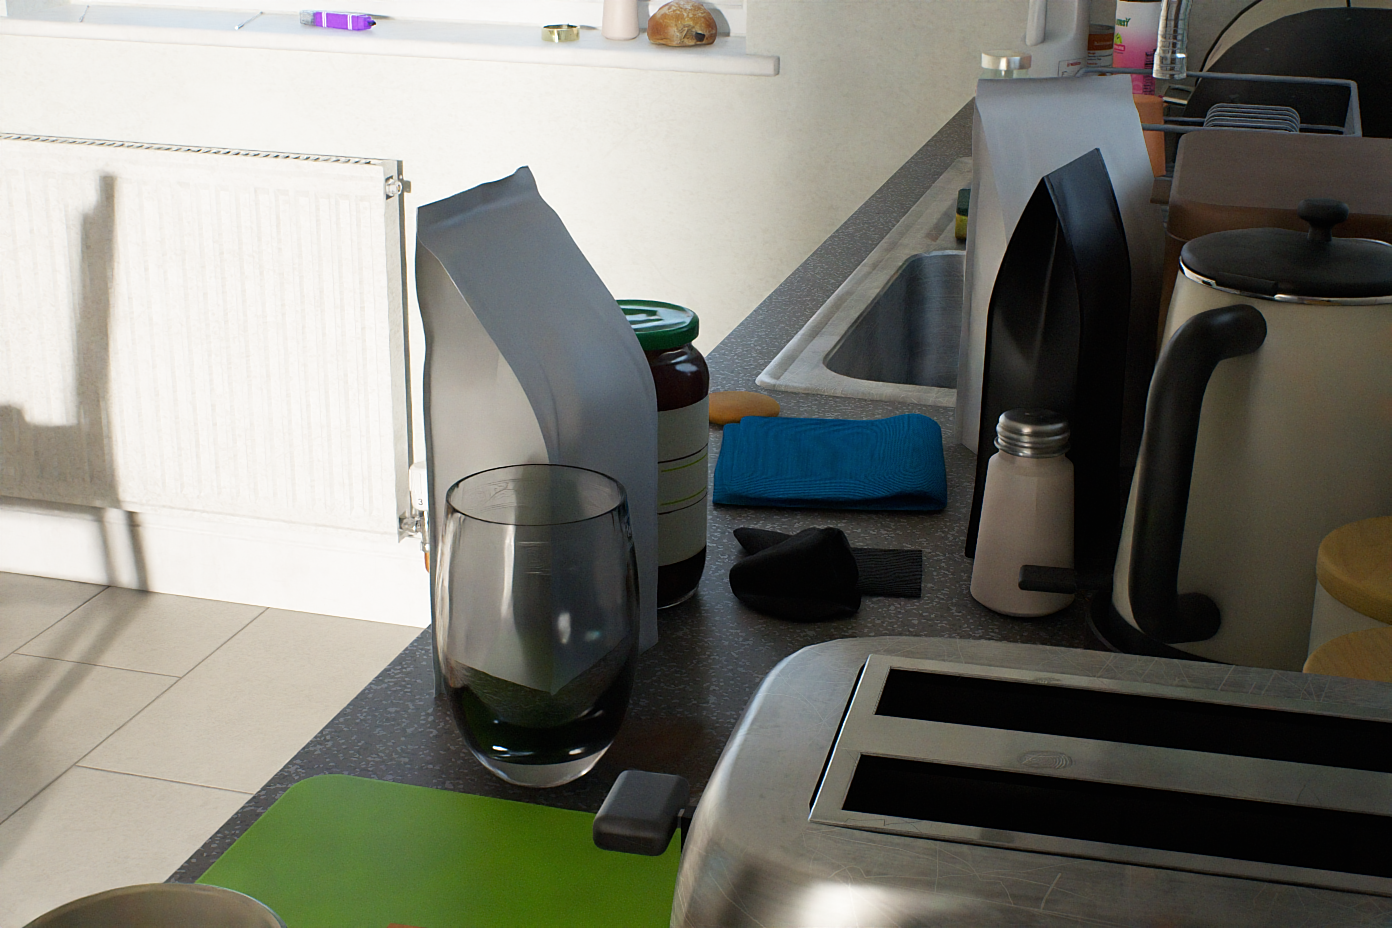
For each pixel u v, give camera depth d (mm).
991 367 1155
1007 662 603
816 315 1684
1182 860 494
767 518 1249
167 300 3178
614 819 568
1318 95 2278
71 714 3005
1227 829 529
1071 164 1140
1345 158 1235
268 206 3079
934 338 1933
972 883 486
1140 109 2139
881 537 1220
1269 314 938
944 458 1358
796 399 1479
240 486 3254
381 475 3171
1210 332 906
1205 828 530
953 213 2090
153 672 3144
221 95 3126
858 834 506
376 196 3015
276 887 836
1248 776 536
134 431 3270
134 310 3205
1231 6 2668
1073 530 1106
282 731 2961
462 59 2963
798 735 557
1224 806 527
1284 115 2295
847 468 1307
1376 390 941
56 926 606
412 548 3272
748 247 2963
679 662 1050
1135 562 928
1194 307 969
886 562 1177
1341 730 572
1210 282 957
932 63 2803
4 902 2516
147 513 3399
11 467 3369
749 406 1435
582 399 955
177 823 2705
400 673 1034
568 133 2986
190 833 2680
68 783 2806
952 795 544
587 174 2998
